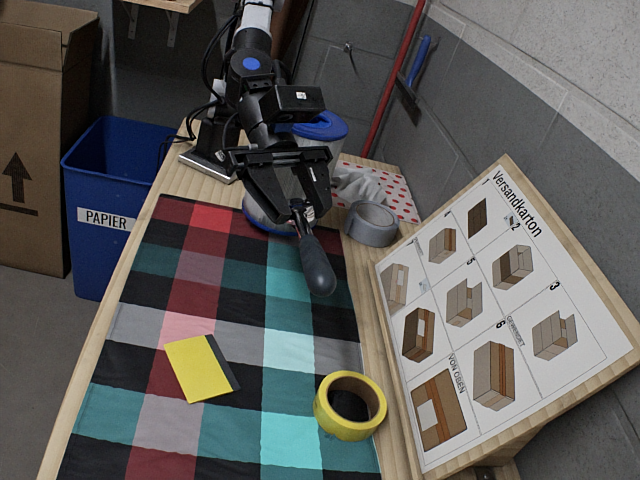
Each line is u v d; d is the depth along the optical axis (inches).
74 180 53.12
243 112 24.44
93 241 58.63
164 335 25.34
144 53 61.50
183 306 27.51
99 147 66.14
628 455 17.49
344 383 25.40
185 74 63.65
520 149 31.18
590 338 19.48
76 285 63.26
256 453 21.19
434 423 23.35
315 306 30.84
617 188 21.82
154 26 59.54
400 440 23.99
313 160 24.50
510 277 25.16
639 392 17.92
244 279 31.00
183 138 43.66
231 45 35.32
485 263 27.19
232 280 30.59
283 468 20.92
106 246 59.21
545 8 30.24
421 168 47.80
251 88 23.97
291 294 31.14
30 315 59.38
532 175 29.34
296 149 24.40
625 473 17.33
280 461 21.18
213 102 37.93
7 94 50.22
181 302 27.72
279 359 26.34
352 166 50.06
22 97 50.64
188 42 61.15
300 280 32.56
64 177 53.29
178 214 34.70
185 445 20.47
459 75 42.75
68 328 59.90
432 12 52.50
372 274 34.36
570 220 25.03
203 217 35.29
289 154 24.08
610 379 17.71
